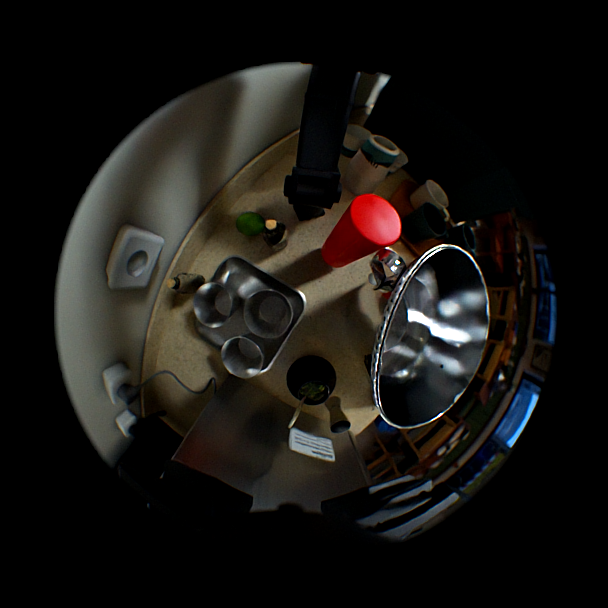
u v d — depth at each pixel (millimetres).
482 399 711
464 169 113
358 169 213
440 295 226
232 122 94
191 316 309
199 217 227
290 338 327
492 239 834
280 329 262
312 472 169
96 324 85
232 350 279
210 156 134
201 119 51
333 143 111
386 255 123
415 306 307
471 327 169
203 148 108
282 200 289
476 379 1147
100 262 68
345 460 225
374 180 225
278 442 206
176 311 304
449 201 250
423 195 237
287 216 295
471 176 112
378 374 122
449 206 265
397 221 124
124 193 52
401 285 115
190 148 90
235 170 211
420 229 250
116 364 149
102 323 101
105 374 105
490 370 619
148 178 72
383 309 138
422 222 232
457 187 183
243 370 267
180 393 332
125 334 173
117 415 130
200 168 141
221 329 316
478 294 142
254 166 227
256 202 286
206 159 134
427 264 184
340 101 50
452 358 197
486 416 744
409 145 176
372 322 155
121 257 90
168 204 142
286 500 98
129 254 102
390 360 308
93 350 77
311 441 246
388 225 124
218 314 285
